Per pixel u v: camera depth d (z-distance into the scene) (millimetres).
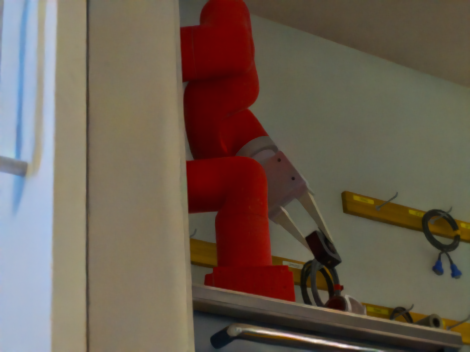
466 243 3272
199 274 2680
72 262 1125
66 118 1198
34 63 1276
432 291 3105
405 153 3293
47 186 1162
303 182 1784
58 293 1100
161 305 1227
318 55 3264
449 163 3387
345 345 1420
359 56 3367
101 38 1344
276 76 3126
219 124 1772
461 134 3482
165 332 1214
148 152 1309
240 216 1624
